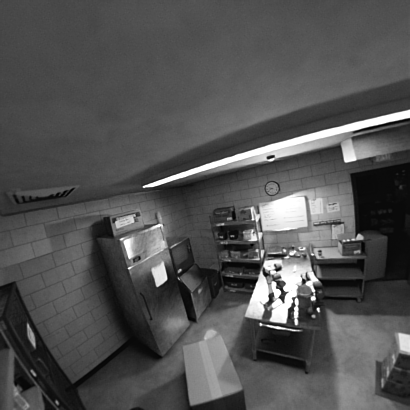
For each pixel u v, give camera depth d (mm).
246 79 322
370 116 500
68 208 1806
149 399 1146
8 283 1054
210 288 2965
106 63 203
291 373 1122
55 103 246
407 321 920
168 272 2057
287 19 158
